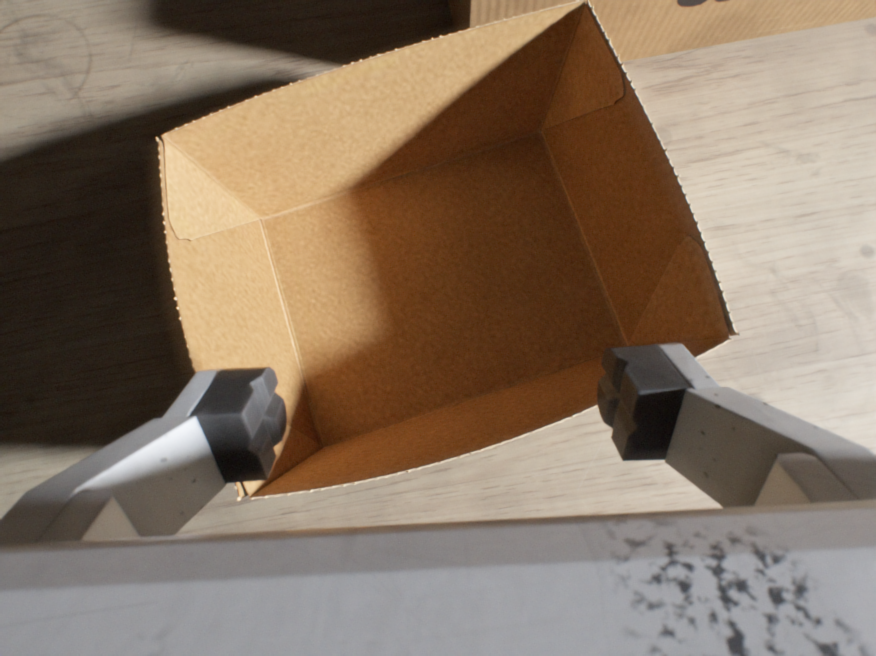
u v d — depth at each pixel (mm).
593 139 199
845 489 58
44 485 67
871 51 240
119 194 240
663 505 207
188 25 256
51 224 239
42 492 65
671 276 178
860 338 216
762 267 223
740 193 230
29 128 248
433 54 181
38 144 246
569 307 222
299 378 217
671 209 170
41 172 244
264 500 212
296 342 223
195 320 168
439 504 210
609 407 95
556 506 208
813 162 231
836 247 224
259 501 212
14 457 219
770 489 64
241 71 250
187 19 256
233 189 209
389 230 231
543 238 228
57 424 221
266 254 228
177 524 82
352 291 226
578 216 227
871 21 243
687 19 222
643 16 216
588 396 164
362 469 161
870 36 242
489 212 231
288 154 203
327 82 179
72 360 226
